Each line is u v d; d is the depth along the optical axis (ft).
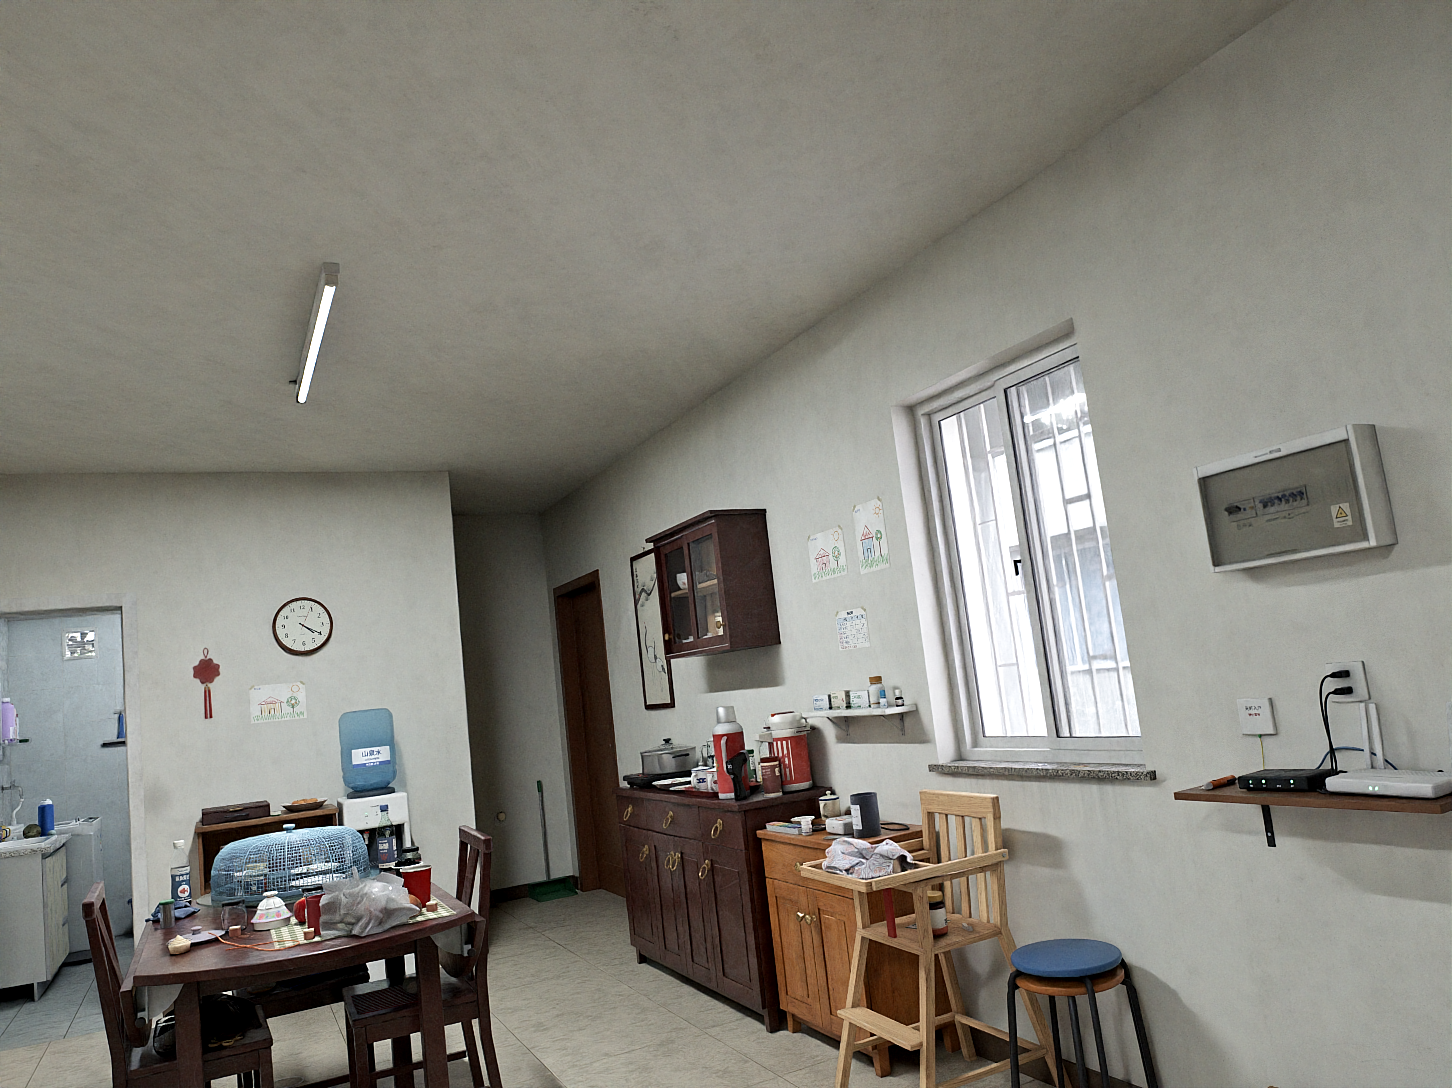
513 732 23.012
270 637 16.991
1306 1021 7.434
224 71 6.719
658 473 17.874
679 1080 11.008
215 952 8.566
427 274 10.306
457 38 6.692
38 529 15.684
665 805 14.565
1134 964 8.879
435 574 18.459
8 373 11.536
